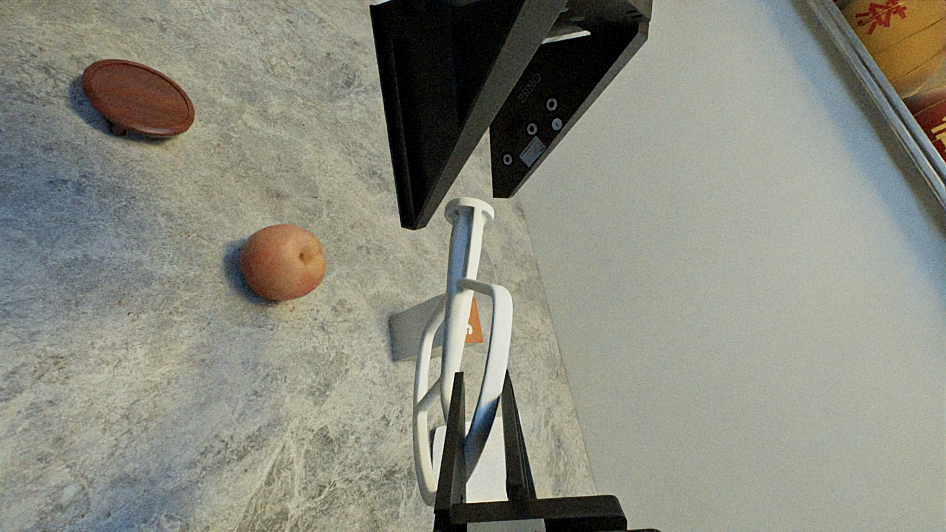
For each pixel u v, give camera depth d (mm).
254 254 349
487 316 675
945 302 481
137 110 342
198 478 307
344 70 619
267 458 348
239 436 337
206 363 338
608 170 801
